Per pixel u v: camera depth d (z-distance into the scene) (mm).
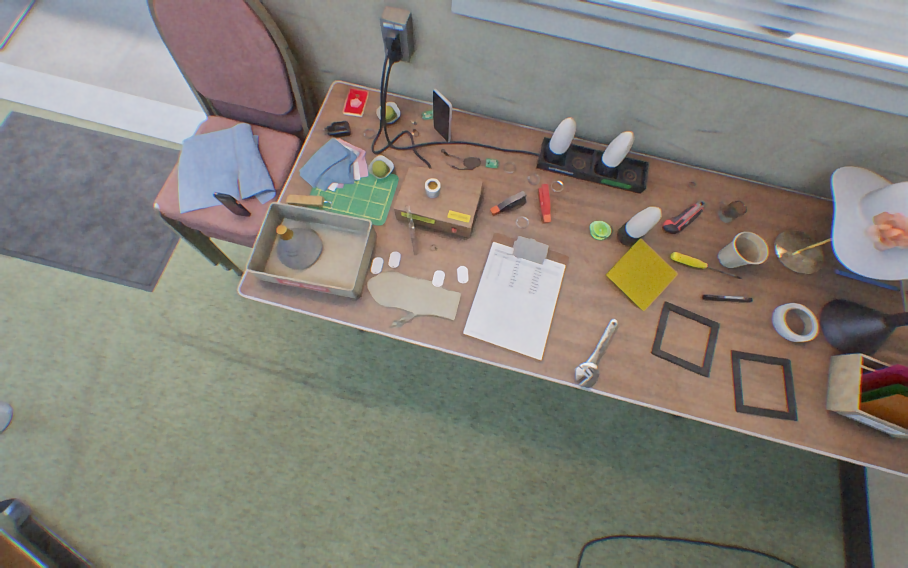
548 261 1076
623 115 1096
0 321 1705
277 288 1027
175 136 2037
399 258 1065
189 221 1196
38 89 2099
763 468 1632
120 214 1883
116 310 1740
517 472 1591
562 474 1595
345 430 1617
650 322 1036
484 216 1118
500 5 875
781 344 1030
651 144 1172
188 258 1831
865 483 1537
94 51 2201
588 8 803
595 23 857
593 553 1510
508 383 1703
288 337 1731
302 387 1665
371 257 1065
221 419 1613
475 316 1019
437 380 1696
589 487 1584
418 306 1017
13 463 1533
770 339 1033
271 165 1247
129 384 1643
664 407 967
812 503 1596
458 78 1126
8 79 2112
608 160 1096
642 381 986
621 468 1611
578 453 1623
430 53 1069
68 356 1670
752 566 1517
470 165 1171
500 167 1173
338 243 1070
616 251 1099
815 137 1002
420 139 1194
